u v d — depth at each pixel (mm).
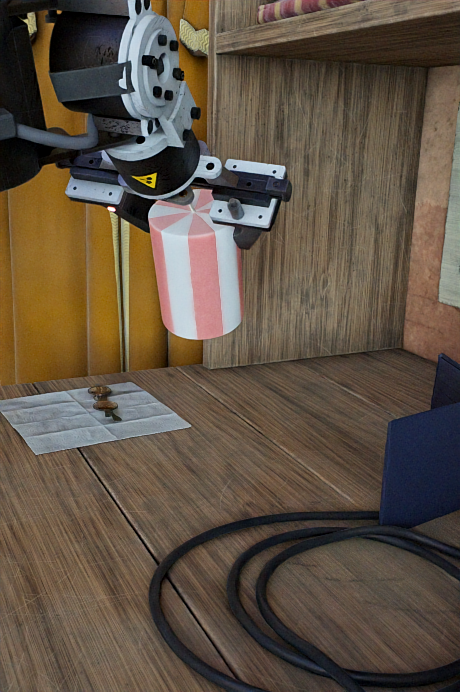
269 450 714
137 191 516
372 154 965
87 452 699
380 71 939
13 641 445
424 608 485
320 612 478
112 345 1144
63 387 869
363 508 610
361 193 973
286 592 497
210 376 921
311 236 958
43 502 606
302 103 906
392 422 539
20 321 1196
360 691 393
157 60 411
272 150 905
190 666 423
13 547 541
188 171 507
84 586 498
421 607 486
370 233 994
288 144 912
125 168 489
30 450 701
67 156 432
